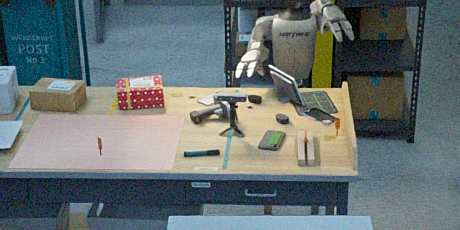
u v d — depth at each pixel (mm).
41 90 3787
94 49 6879
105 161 3389
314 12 3740
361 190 4875
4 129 3547
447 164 5131
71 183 3393
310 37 4044
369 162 5163
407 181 4958
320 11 3693
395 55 5313
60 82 3862
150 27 7321
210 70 6467
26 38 5241
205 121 3698
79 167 3350
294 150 3451
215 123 3679
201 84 6236
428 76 6299
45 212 4061
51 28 5197
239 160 3383
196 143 3517
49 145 3518
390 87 5326
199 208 3741
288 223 1300
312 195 3359
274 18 4059
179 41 7017
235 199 3384
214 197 3385
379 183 4942
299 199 3369
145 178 3320
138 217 4046
